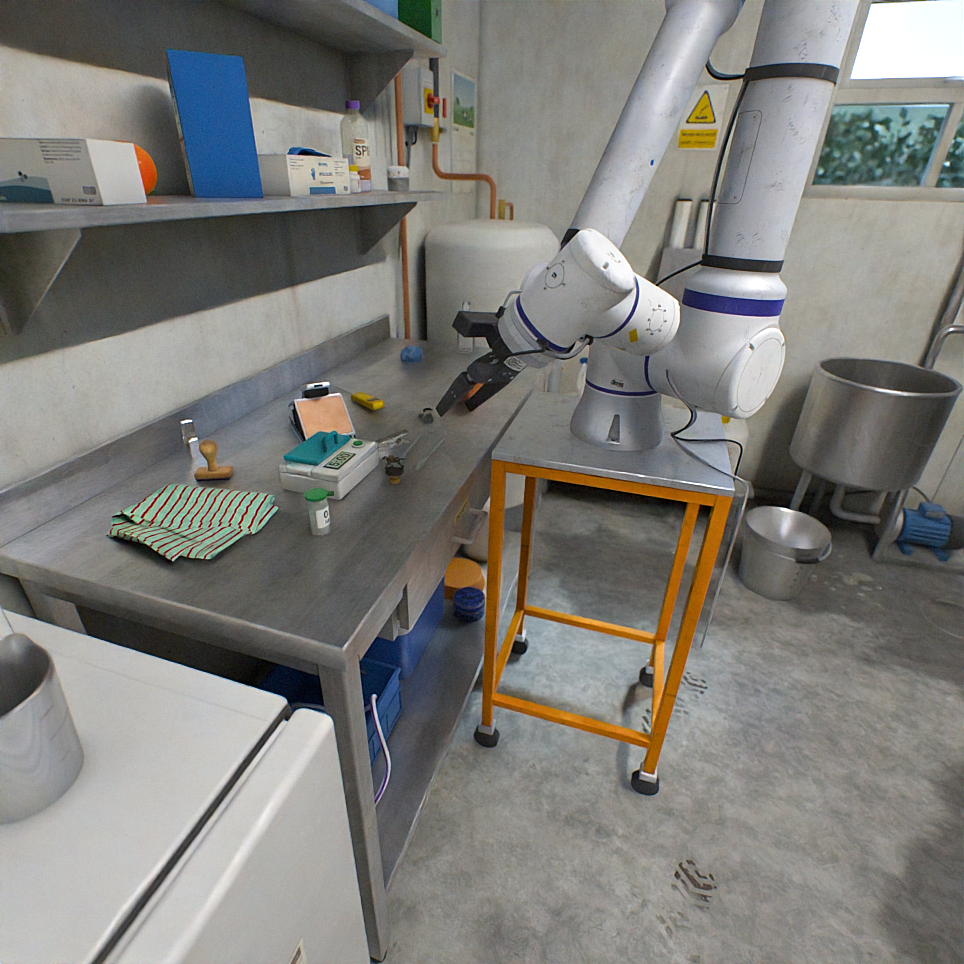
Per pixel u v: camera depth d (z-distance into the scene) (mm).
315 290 1502
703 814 1398
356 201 1184
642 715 1654
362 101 1495
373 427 1250
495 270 1854
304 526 894
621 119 836
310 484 969
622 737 1366
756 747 1567
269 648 709
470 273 1870
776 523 2227
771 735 1602
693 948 1154
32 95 782
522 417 1275
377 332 1850
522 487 2321
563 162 2416
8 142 652
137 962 441
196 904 477
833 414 2117
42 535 859
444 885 1248
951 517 2291
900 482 2105
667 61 801
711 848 1327
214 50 1062
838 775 1497
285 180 1067
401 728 1371
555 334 727
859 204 2166
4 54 743
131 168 721
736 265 861
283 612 718
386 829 1159
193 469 1059
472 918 1193
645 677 1729
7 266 750
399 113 1683
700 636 1946
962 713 1681
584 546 2411
